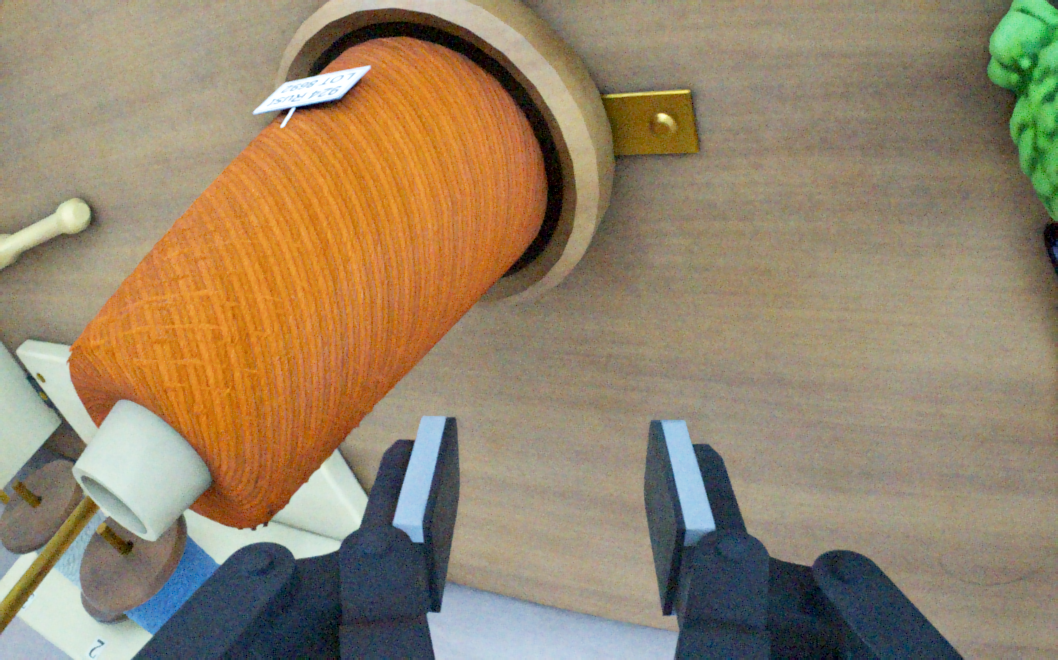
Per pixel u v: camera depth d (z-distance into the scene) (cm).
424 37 22.1
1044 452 24.6
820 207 22.1
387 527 11.5
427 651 8.6
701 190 23.5
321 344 15.5
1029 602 30.7
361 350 16.5
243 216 15.7
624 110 22.2
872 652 8.9
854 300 23.9
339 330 15.9
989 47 16.6
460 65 20.4
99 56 29.5
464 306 21.0
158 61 28.4
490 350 32.9
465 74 20.4
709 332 27.4
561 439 35.5
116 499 15.0
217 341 13.9
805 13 18.2
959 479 27.3
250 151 18.0
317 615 10.5
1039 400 23.2
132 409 14.3
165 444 14.1
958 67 17.3
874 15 17.4
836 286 23.8
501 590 50.5
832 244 22.8
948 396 24.8
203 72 27.9
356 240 16.6
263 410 14.3
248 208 15.9
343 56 21.3
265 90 27.4
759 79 20.1
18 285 50.9
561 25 21.3
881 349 24.8
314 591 10.7
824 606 10.1
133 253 39.7
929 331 23.4
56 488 42.8
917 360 24.4
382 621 9.1
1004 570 29.9
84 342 13.8
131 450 13.7
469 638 51.3
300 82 19.8
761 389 28.3
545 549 43.8
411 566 10.7
